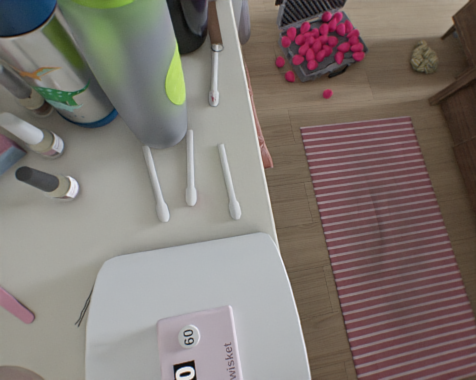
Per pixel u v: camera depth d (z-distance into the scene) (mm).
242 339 196
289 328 202
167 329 187
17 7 158
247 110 334
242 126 328
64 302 263
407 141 1225
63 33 192
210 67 341
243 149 322
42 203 281
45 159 291
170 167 306
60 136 298
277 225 1071
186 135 315
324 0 1190
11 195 279
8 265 264
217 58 343
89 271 272
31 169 220
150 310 199
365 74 1288
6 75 241
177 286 211
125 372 182
